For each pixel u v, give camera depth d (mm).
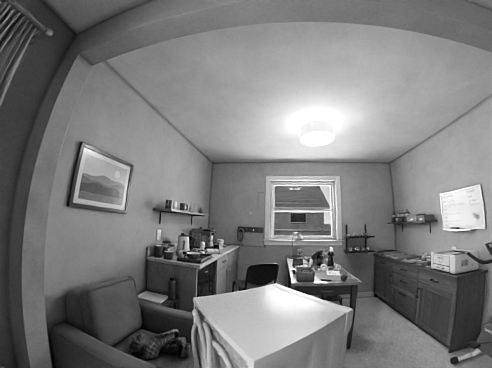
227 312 821
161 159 2045
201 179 3195
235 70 1362
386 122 1899
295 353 571
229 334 627
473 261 1186
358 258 2945
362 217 3089
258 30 1006
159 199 2009
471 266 1181
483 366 659
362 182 3222
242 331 655
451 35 558
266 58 1233
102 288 944
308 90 1550
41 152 654
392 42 935
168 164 2192
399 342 1382
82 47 781
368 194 3158
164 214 2098
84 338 677
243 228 3347
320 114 1907
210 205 3548
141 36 755
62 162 913
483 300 1023
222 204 3519
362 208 3123
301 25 947
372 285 2792
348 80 1365
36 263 594
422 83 1213
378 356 1256
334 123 2060
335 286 1644
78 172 1024
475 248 1279
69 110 789
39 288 582
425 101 1418
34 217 615
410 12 536
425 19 540
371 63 1149
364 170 3262
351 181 3258
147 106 1746
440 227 1854
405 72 1152
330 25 918
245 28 994
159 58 1203
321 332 666
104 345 681
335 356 703
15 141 616
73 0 637
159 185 2012
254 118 2071
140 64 1239
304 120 2053
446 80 1100
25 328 457
